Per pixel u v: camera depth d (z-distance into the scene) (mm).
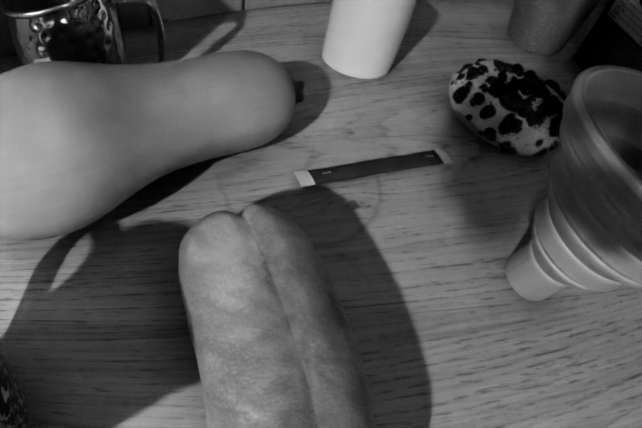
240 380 111
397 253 139
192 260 146
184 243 157
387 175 159
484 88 125
